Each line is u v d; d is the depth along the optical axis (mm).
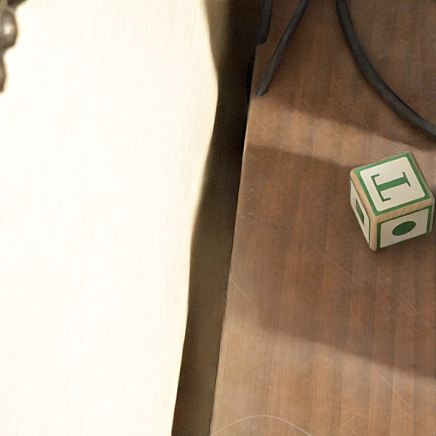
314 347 569
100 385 416
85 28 374
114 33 413
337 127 634
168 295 540
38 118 328
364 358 563
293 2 682
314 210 609
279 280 590
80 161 375
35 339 335
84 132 378
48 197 341
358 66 653
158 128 499
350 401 553
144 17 461
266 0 667
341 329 572
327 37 666
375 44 659
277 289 587
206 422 680
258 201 615
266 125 639
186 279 587
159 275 516
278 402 557
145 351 493
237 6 729
